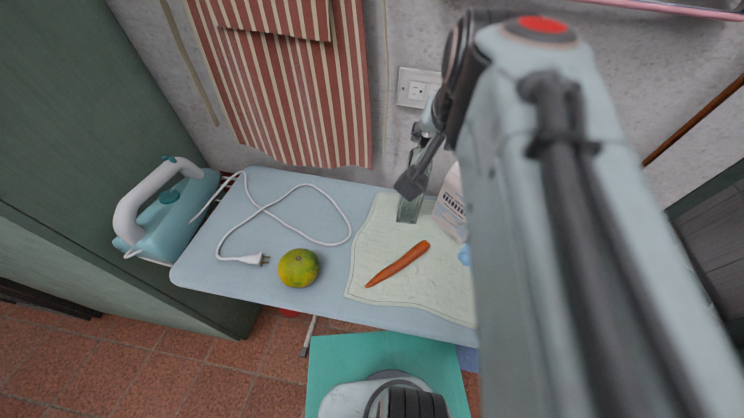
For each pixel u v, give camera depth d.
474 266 0.094
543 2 0.372
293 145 0.631
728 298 1.390
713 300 1.505
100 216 0.531
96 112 0.493
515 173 0.072
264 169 0.719
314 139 0.603
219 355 1.198
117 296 0.791
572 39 0.095
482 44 0.103
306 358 1.212
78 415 1.042
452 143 0.134
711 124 0.458
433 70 0.470
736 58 0.383
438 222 0.627
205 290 0.516
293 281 0.483
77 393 1.084
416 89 0.493
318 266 0.518
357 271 0.550
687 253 1.678
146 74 0.571
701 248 1.551
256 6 0.401
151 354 1.184
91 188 0.507
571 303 0.054
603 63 0.416
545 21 0.101
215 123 0.610
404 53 0.457
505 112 0.083
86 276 0.639
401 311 0.507
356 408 0.377
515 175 0.072
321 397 0.531
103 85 0.497
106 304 0.980
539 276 0.058
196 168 0.615
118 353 1.178
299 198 0.663
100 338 1.211
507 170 0.076
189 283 0.516
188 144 0.713
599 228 0.059
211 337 1.241
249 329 1.249
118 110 0.529
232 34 0.443
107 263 0.562
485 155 0.094
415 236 0.614
